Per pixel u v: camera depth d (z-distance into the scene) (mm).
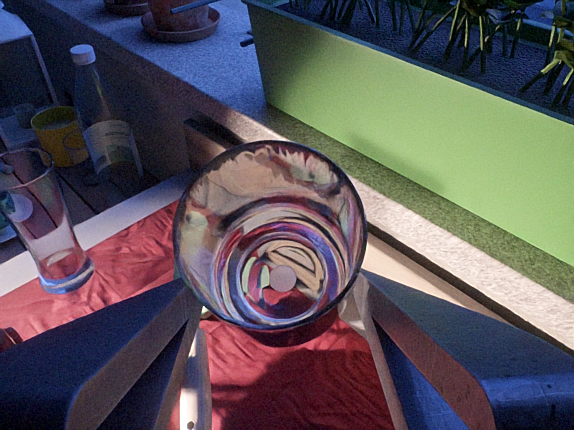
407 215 490
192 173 776
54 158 949
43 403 68
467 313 100
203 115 734
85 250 646
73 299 584
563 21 363
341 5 544
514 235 460
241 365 519
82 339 88
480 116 410
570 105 407
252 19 566
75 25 899
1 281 607
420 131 470
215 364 520
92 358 80
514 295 437
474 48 494
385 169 539
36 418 67
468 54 483
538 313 427
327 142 579
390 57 438
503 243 452
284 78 585
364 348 535
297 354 529
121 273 616
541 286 414
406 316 101
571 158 371
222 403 487
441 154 466
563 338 439
